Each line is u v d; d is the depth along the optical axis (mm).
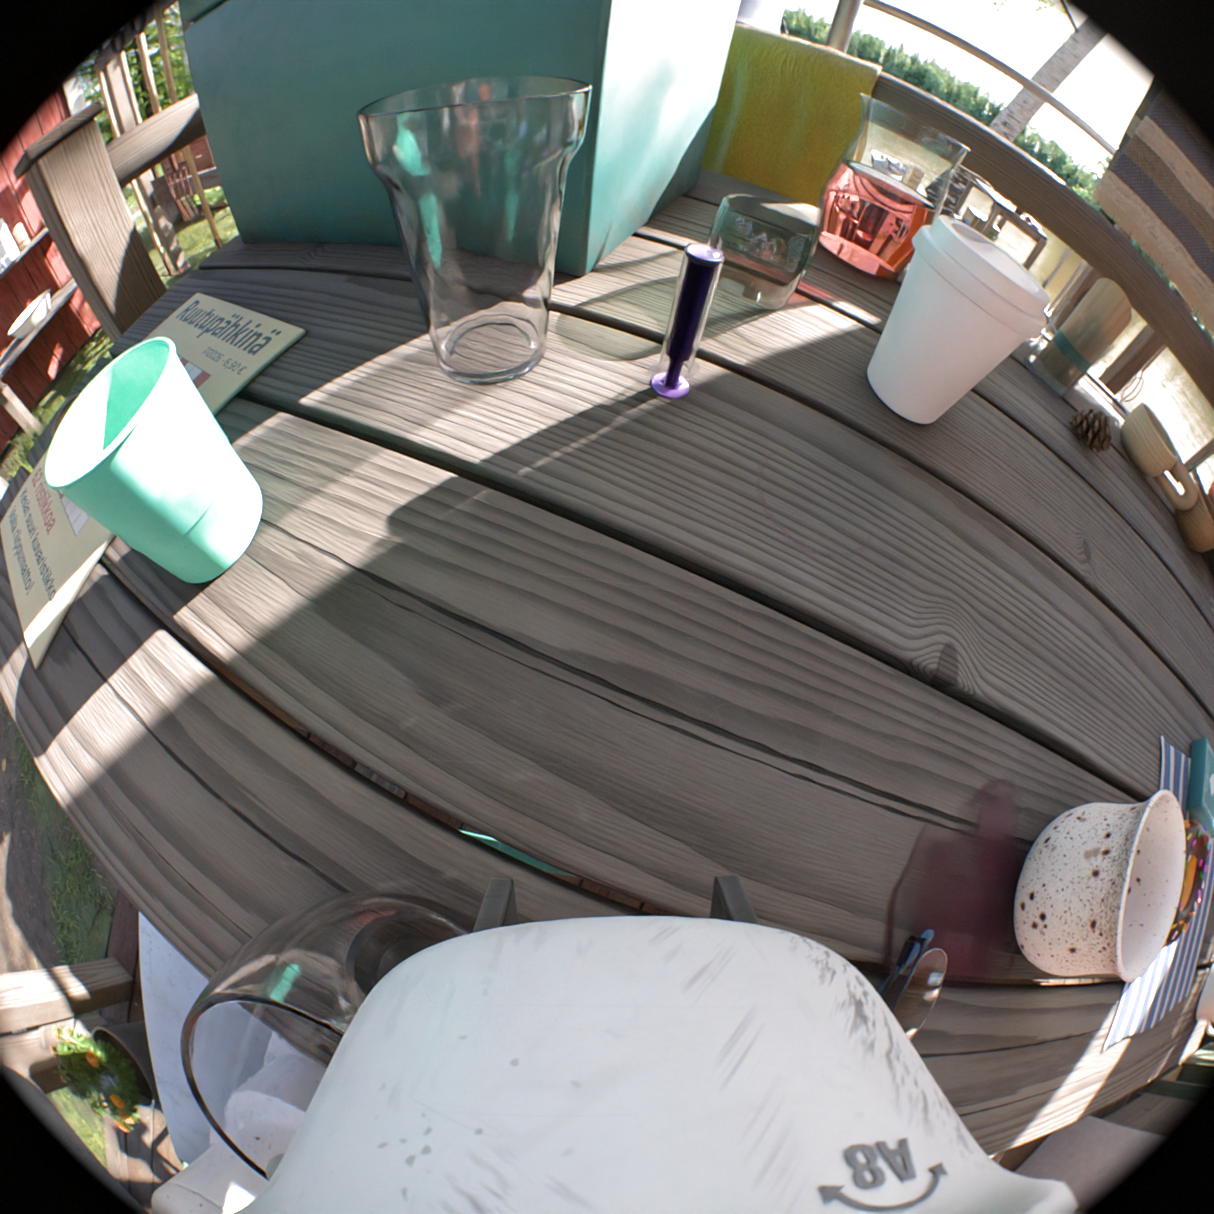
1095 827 128
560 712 181
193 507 146
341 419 224
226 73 111
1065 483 278
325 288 269
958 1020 137
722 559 211
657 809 171
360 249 292
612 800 171
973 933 154
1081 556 250
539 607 195
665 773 176
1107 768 191
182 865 135
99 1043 276
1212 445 1266
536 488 216
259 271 283
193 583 181
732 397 249
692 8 140
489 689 181
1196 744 195
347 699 173
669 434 234
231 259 296
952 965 148
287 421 220
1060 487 274
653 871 162
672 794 173
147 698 158
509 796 168
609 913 156
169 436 120
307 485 206
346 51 124
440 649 185
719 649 196
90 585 172
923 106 249
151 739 152
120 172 169
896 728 190
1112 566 254
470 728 175
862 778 181
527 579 199
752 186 407
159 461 119
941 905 161
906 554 224
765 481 229
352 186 239
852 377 273
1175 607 258
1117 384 1228
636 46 141
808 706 190
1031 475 270
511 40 126
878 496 236
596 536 209
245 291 270
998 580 227
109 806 135
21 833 560
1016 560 236
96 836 127
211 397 219
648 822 169
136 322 261
